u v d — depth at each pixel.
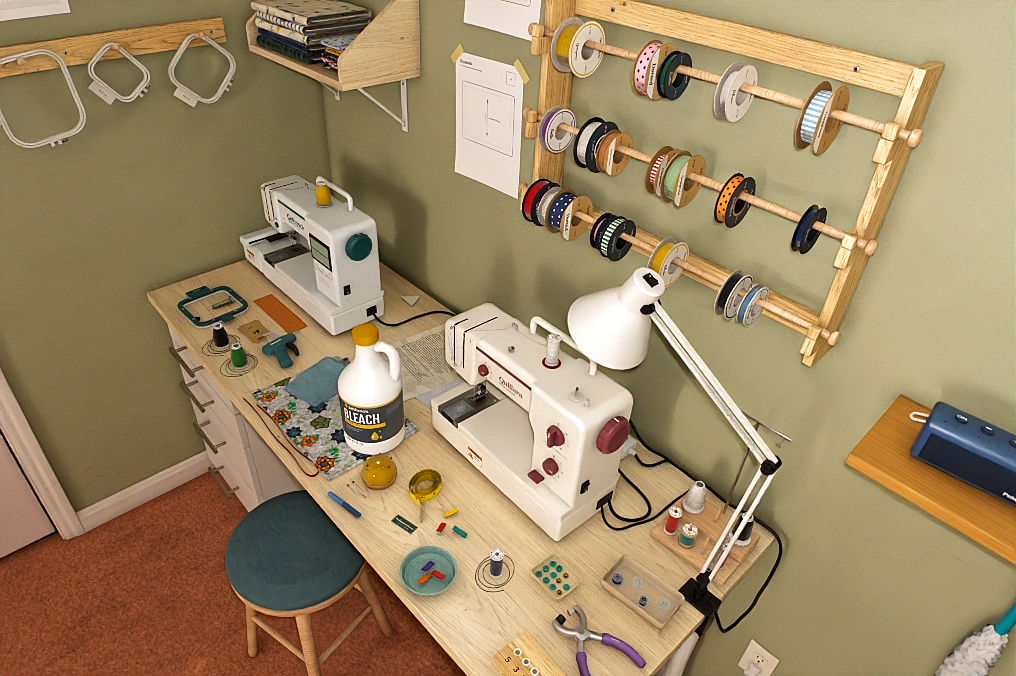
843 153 0.916
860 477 1.090
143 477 2.116
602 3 1.097
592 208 1.262
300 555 1.488
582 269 1.402
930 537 1.032
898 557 1.090
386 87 1.679
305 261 1.821
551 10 1.108
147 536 2.043
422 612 1.091
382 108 1.606
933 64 0.768
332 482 1.307
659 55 0.965
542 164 1.278
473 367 1.268
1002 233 0.805
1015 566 0.943
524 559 1.185
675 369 1.313
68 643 1.744
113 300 1.784
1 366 1.653
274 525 1.550
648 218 1.220
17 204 1.512
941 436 0.827
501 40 1.322
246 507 2.049
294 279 1.744
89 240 1.667
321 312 1.678
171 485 2.192
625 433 1.112
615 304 0.977
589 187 1.299
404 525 1.232
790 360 1.109
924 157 0.840
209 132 1.754
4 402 1.687
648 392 1.394
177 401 2.076
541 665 1.005
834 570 1.202
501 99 1.386
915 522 1.043
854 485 1.104
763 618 1.390
